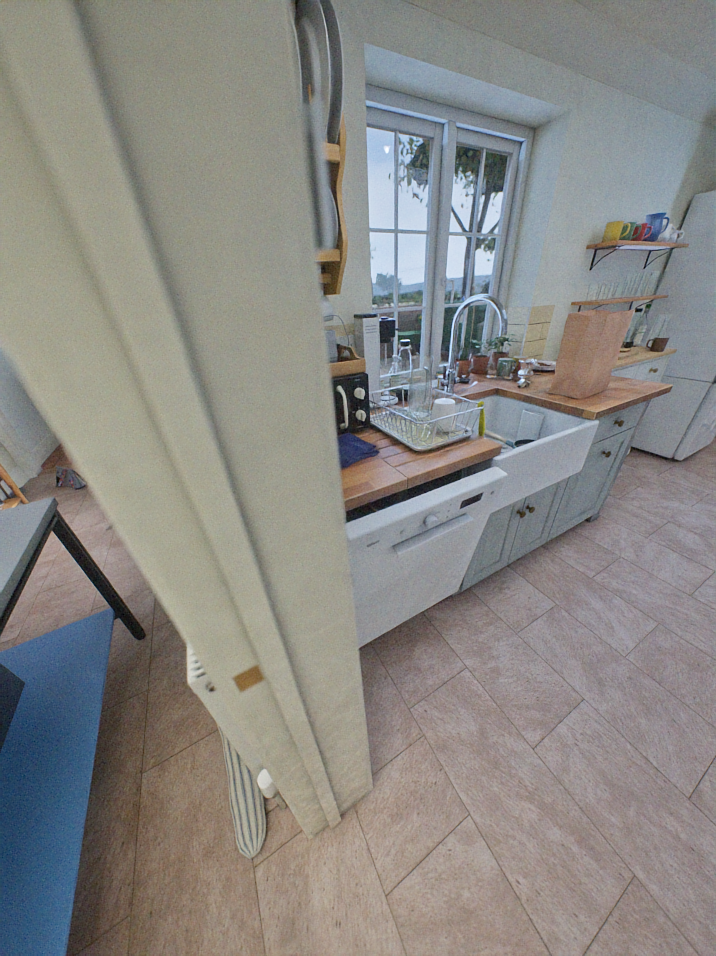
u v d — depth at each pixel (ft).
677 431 8.100
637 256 6.861
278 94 0.638
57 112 0.498
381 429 3.814
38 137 0.521
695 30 4.203
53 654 3.753
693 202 6.775
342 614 1.546
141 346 0.677
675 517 6.463
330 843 2.821
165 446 0.822
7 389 9.895
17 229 0.552
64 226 0.577
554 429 4.708
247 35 0.584
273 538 1.130
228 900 2.578
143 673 4.223
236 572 1.068
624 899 2.489
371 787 3.077
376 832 2.865
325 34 2.329
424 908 2.498
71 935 2.470
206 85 0.586
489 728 3.504
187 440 0.806
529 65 4.028
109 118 0.548
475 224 5.436
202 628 1.151
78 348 0.658
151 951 2.391
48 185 0.548
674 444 8.229
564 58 4.186
